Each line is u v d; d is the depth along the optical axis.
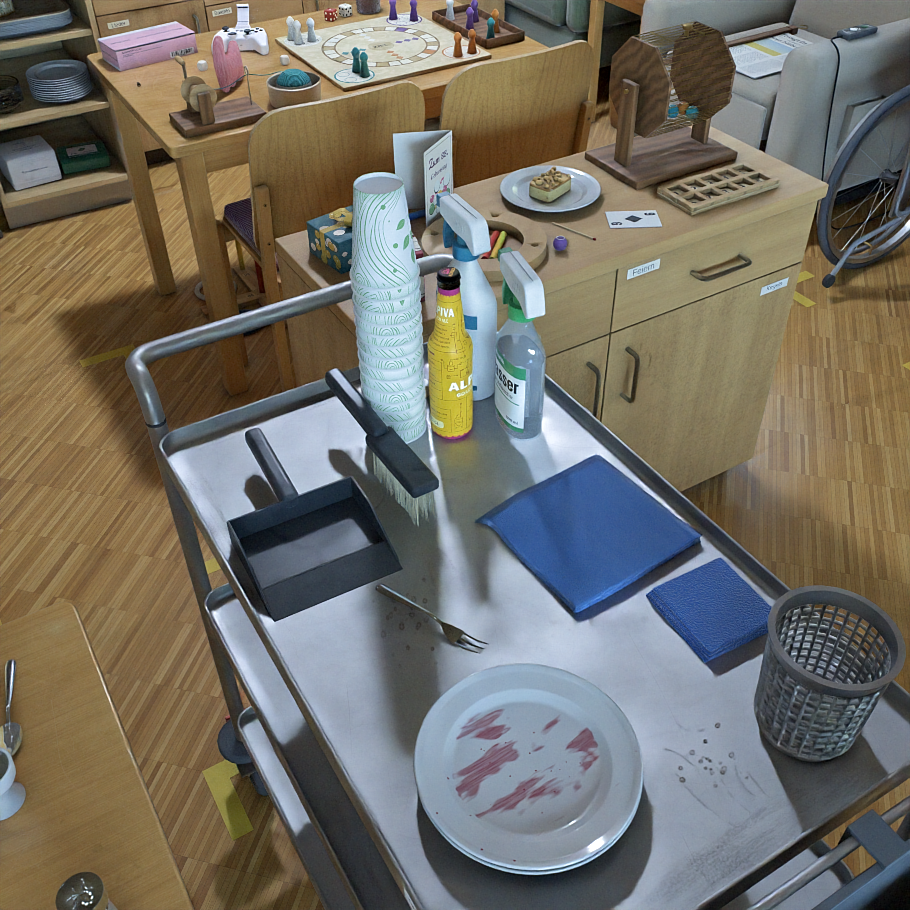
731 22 3.548
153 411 1.195
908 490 2.390
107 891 0.866
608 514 1.110
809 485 2.409
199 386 2.750
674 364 1.980
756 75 3.191
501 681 0.923
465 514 1.127
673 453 2.167
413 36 2.711
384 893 1.096
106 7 3.401
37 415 2.660
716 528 1.080
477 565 1.067
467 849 0.795
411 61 2.562
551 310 1.701
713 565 1.042
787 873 1.109
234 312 2.693
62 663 1.122
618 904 0.786
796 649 0.911
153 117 2.331
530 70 2.232
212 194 3.655
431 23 2.793
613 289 1.754
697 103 1.941
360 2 2.884
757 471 2.450
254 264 3.260
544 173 1.845
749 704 0.928
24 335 2.956
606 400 1.930
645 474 1.167
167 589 2.180
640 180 1.873
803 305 3.024
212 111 2.234
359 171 2.176
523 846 0.801
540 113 2.341
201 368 2.815
